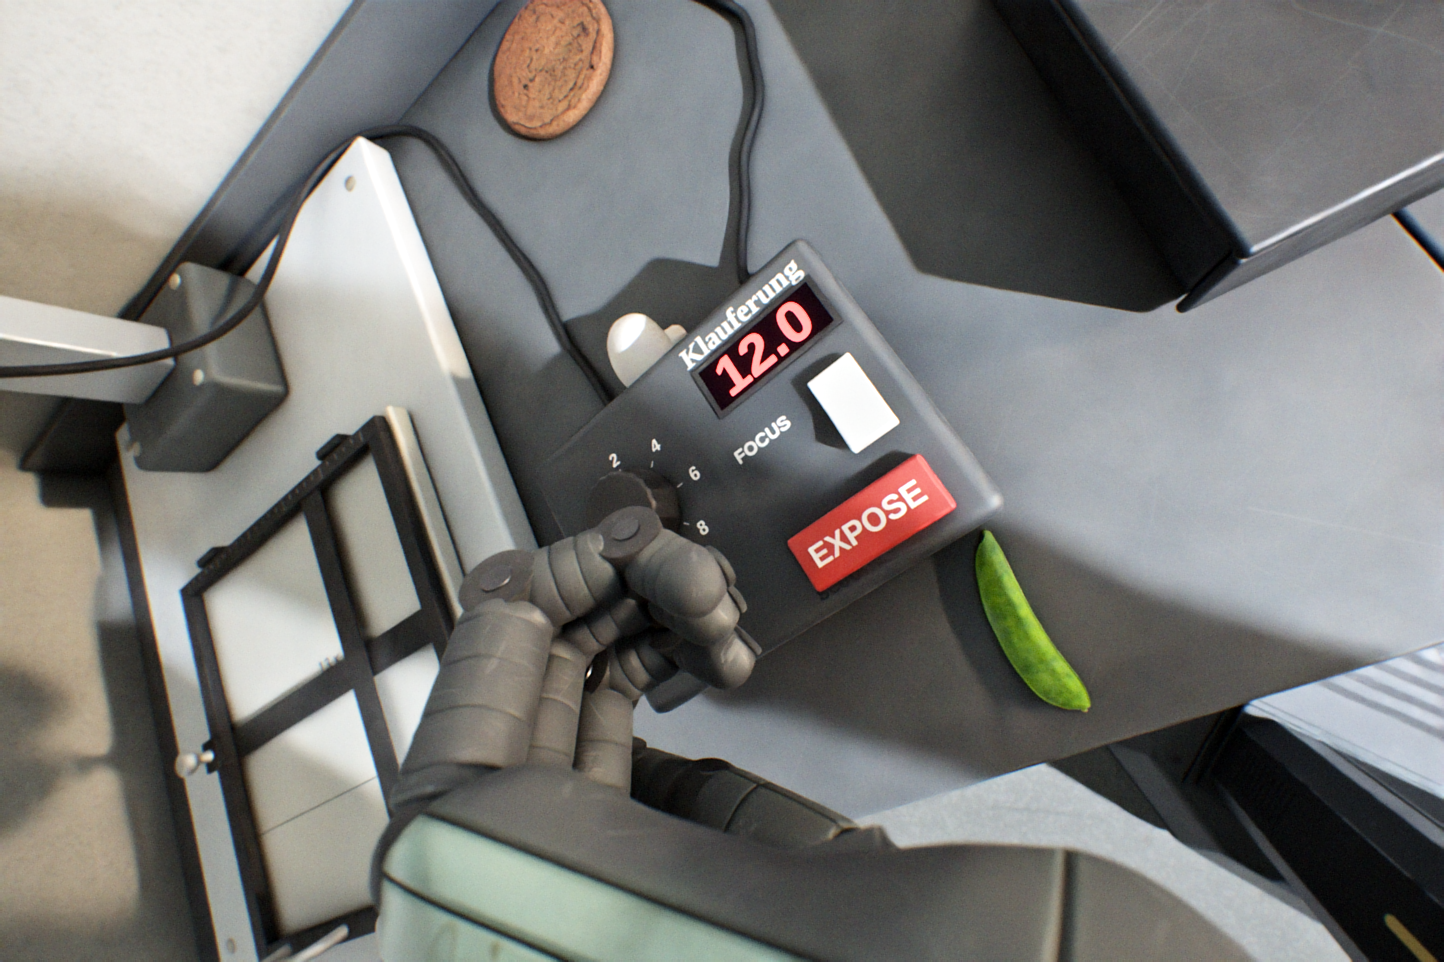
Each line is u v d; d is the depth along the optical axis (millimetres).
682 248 321
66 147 368
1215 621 215
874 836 79
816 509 215
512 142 381
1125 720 226
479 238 391
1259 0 164
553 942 69
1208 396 218
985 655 248
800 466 218
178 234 449
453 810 82
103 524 622
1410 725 596
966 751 250
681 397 241
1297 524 206
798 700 283
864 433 199
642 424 249
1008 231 250
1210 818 664
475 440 355
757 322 226
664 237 326
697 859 75
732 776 142
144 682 587
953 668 253
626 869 74
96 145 374
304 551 396
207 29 347
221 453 460
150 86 359
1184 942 57
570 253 356
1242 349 214
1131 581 226
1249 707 638
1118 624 228
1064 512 237
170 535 510
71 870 491
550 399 359
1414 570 193
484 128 393
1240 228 164
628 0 343
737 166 308
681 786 145
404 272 385
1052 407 240
